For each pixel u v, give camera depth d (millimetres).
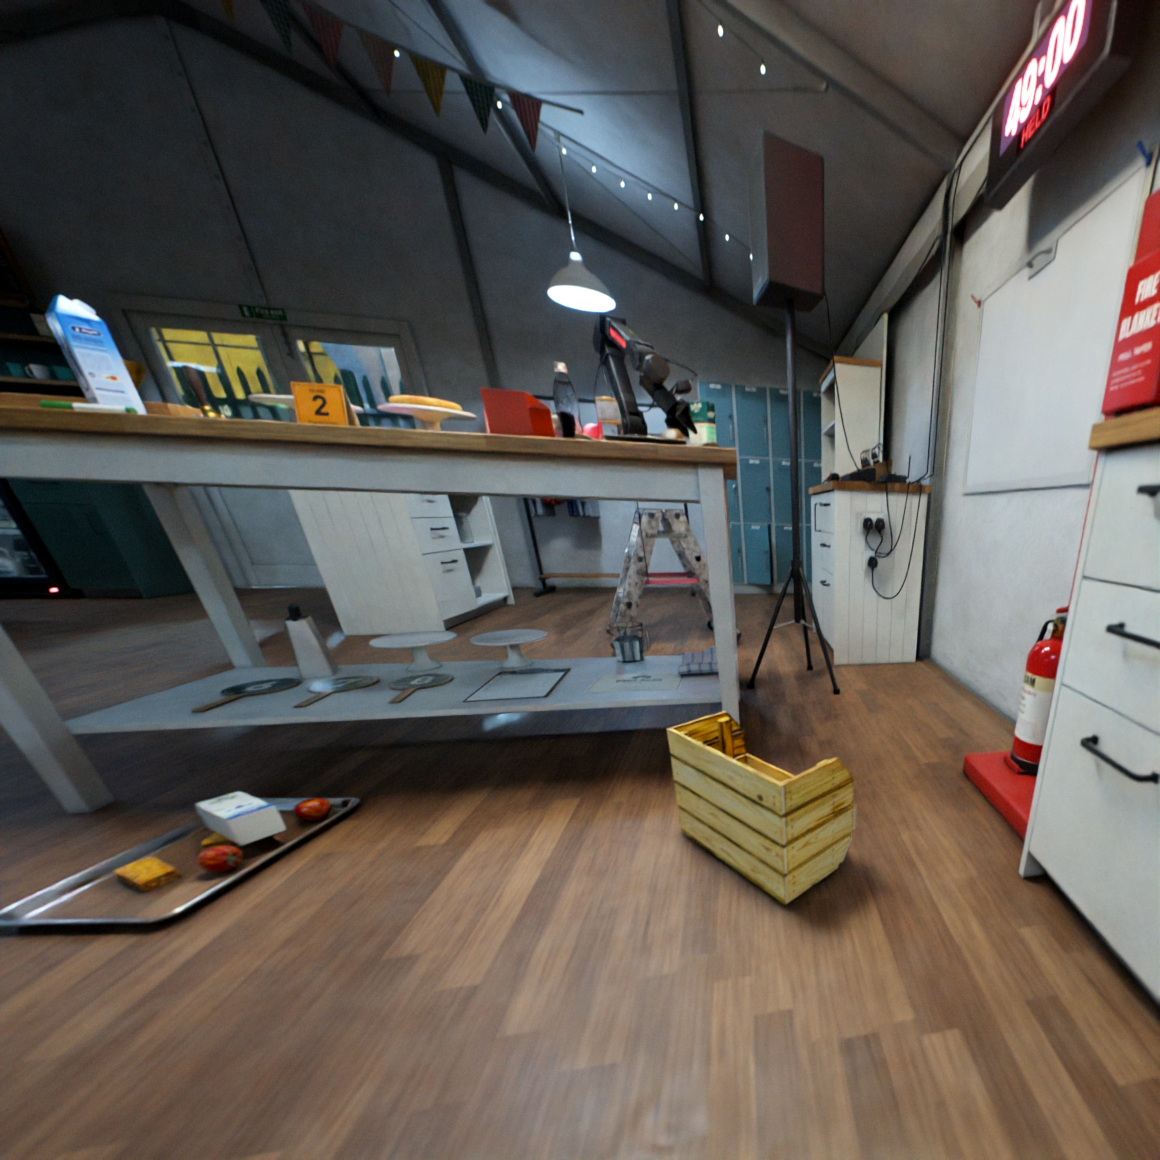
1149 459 736
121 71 3365
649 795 1467
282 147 3642
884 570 2637
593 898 1075
